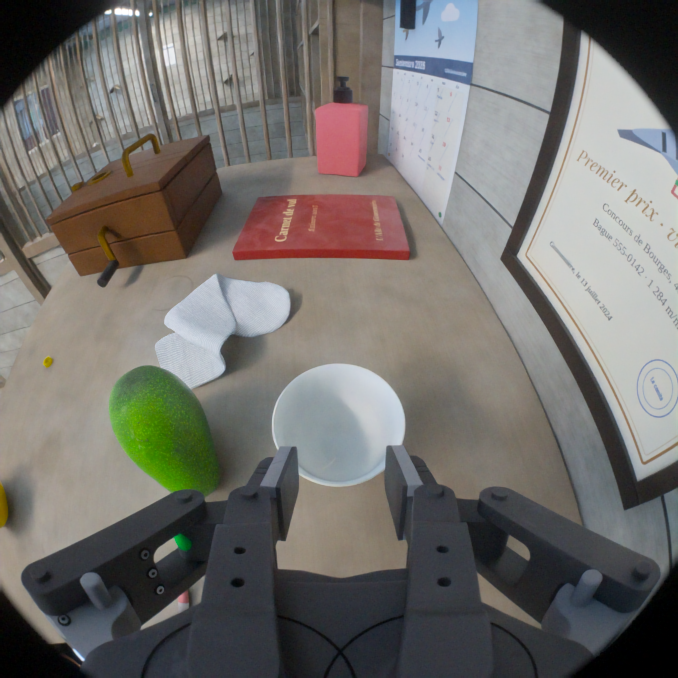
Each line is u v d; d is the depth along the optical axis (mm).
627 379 128
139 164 322
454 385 240
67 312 309
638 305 115
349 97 392
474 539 67
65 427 215
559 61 105
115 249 325
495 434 212
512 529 57
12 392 234
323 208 389
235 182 498
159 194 275
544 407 225
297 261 339
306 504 188
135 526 57
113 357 263
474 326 277
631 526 110
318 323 282
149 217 297
